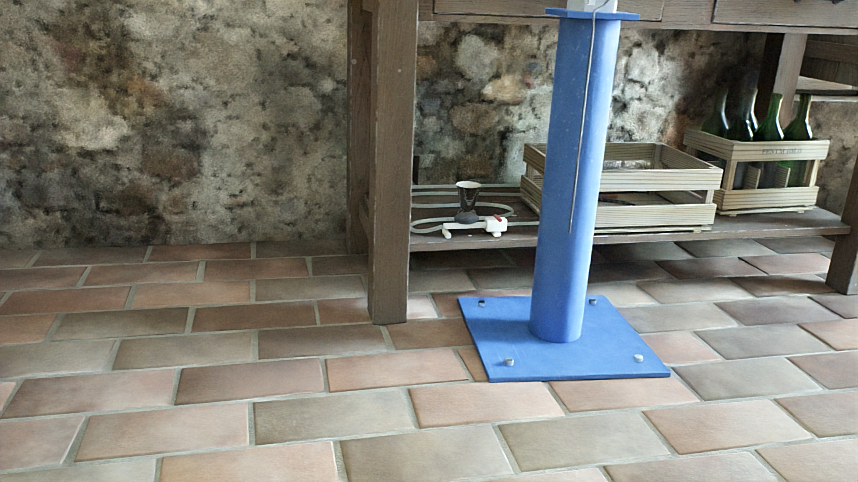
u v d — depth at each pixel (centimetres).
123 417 124.3
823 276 201.5
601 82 135.9
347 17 186.0
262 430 122.5
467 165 213.7
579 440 123.6
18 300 165.2
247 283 179.8
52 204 191.0
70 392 130.8
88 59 181.4
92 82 183.6
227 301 169.5
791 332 167.0
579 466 117.6
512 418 129.2
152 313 161.9
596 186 144.4
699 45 216.7
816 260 213.1
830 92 248.0
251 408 129.1
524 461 117.6
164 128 191.2
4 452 114.0
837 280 191.4
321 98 198.1
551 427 126.9
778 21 157.9
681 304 180.0
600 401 135.6
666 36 214.2
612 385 141.3
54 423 121.7
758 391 141.4
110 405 127.5
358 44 182.0
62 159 188.4
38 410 125.1
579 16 129.7
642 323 168.1
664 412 133.0
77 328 153.6
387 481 111.4
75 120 185.8
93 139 187.9
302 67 194.2
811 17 159.3
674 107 222.9
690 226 176.0
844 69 213.8
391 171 149.6
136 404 128.2
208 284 178.2
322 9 189.7
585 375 142.2
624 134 222.1
